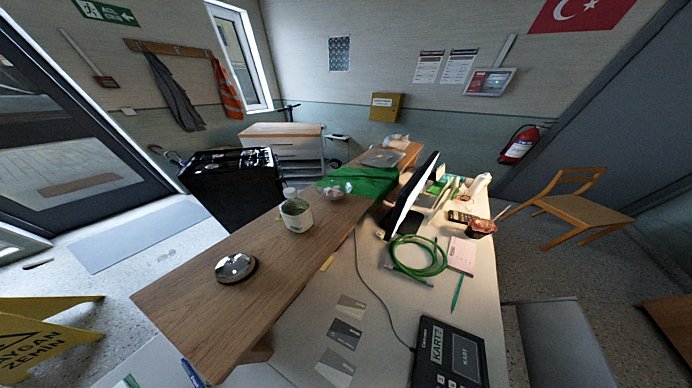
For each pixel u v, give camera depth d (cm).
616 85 127.4
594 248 155.7
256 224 52.9
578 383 40.6
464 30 142.4
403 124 213.4
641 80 121.6
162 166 183.9
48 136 134.6
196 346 28.5
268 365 42.0
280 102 269.0
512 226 178.2
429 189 111.2
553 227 178.1
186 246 149.4
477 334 48.0
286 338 46.4
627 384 84.4
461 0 133.1
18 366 79.7
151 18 140.1
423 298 55.8
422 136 213.0
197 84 180.0
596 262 143.2
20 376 81.0
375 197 66.2
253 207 138.6
